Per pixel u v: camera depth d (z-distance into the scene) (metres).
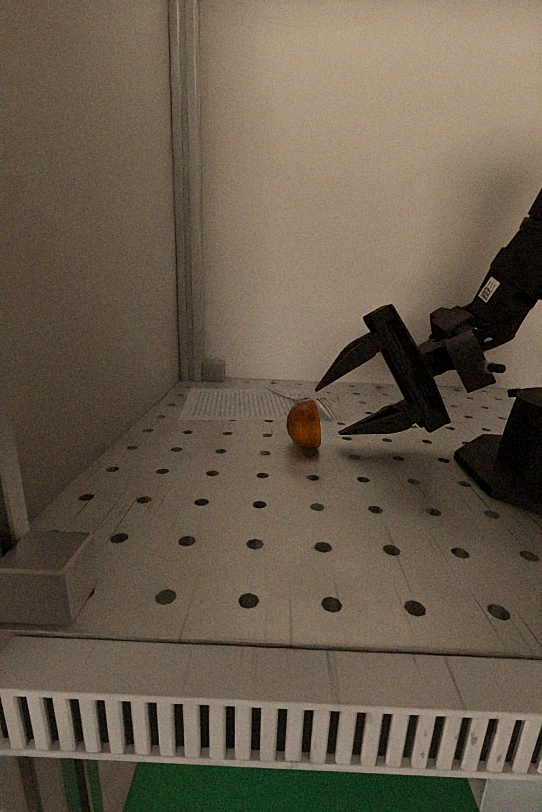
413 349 0.429
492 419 0.598
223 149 0.680
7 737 0.202
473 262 0.722
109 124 0.418
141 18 0.494
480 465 0.417
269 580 0.259
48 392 0.328
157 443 0.466
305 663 0.207
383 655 0.213
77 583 0.224
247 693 0.190
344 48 0.636
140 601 0.238
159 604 0.237
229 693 0.190
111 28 0.414
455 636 0.222
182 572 0.263
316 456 0.447
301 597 0.246
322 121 0.665
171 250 0.664
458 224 0.705
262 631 0.221
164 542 0.292
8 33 0.265
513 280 0.410
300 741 0.195
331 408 0.621
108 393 0.442
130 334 0.499
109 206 0.426
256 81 0.651
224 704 0.188
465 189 0.689
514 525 0.330
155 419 0.545
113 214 0.437
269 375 0.789
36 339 0.309
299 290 0.742
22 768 0.268
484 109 0.656
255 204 0.703
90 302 0.393
